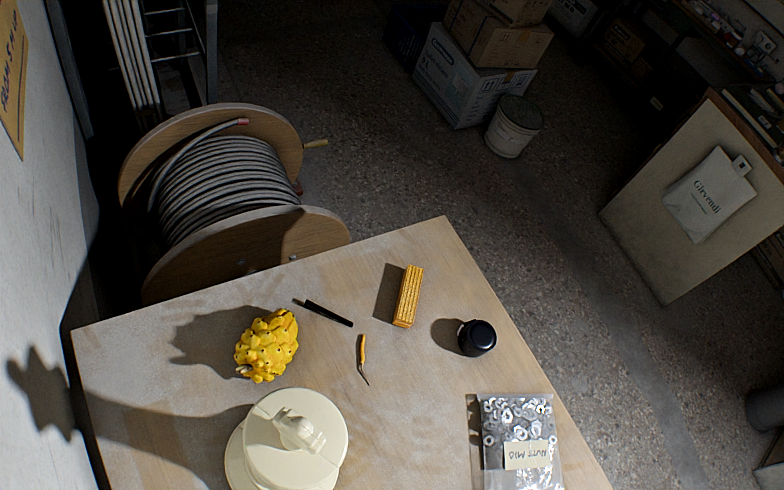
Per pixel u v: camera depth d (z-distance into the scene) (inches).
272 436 11.28
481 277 28.64
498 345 26.18
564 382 60.60
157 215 42.04
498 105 80.13
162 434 18.50
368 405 22.19
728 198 57.35
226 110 42.12
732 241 59.72
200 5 88.04
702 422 62.60
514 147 81.90
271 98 76.52
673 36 104.89
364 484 19.85
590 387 61.20
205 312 22.50
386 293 26.16
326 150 72.92
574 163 90.22
